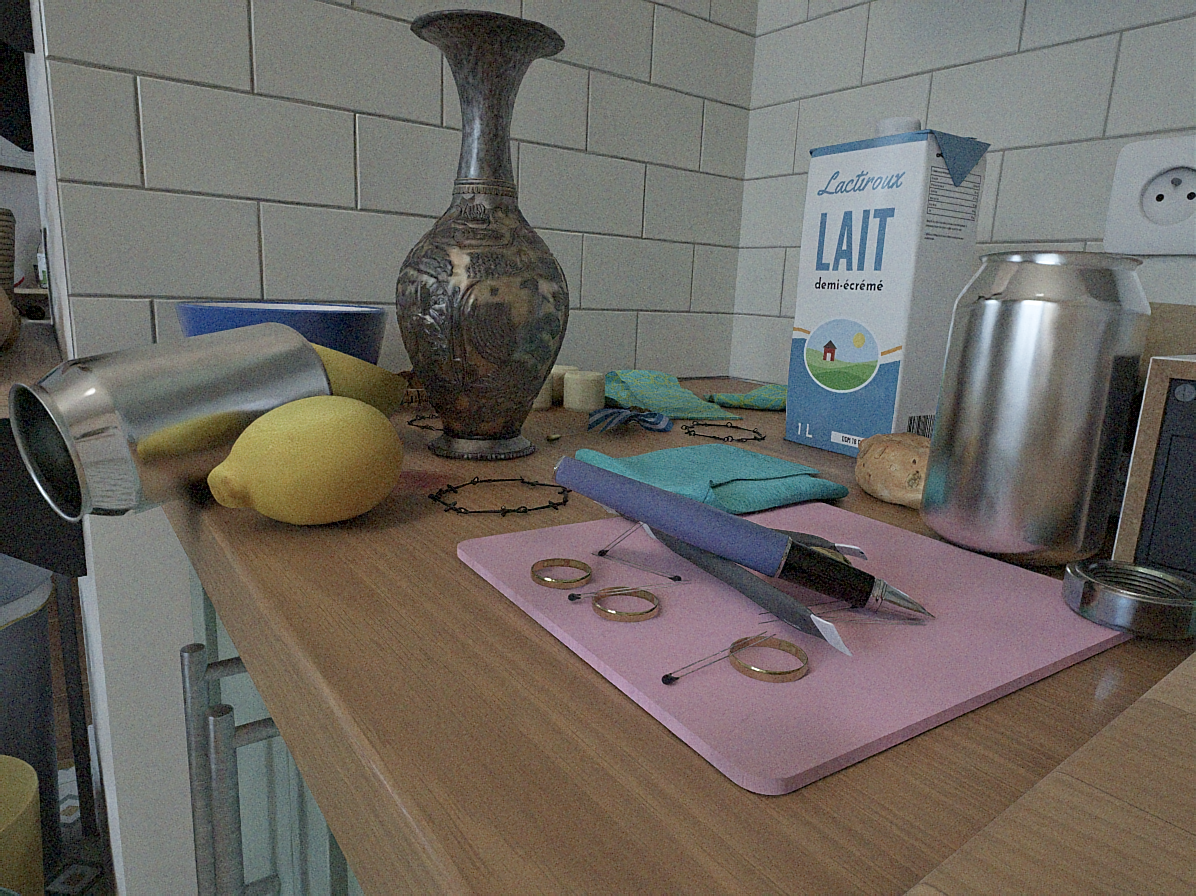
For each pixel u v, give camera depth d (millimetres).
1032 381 269
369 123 612
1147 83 549
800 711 174
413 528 303
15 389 288
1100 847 109
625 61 741
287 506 279
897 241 439
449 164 657
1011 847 108
